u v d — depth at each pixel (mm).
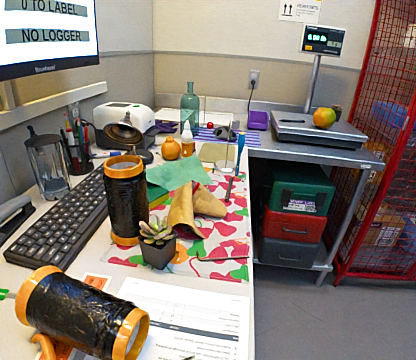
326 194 1135
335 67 1426
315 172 1268
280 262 1334
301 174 1236
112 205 437
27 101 615
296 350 1116
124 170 405
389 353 1069
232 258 458
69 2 520
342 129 1122
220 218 570
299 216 1214
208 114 1525
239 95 1590
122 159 459
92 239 483
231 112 1598
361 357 1069
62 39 526
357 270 1586
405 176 1623
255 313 1295
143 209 460
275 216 1228
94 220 515
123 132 443
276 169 1271
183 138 781
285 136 1115
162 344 315
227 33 1422
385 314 1281
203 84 1586
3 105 535
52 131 735
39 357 275
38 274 296
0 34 357
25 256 402
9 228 475
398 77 1388
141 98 1435
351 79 1446
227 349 314
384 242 1531
